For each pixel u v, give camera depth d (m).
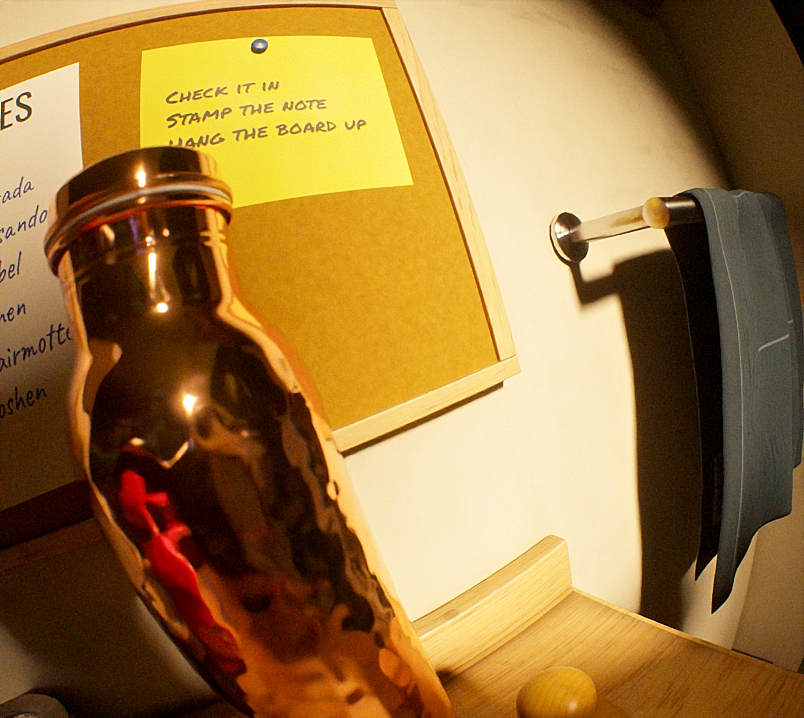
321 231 0.174
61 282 0.075
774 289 0.274
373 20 0.186
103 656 0.124
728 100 0.418
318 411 0.102
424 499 0.211
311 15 0.169
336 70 0.176
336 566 0.089
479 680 0.185
